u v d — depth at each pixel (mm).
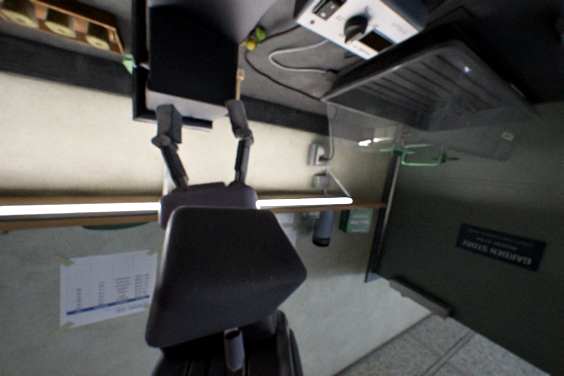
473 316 814
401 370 1307
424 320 1777
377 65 359
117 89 479
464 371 1334
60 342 536
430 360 1395
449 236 899
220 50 213
